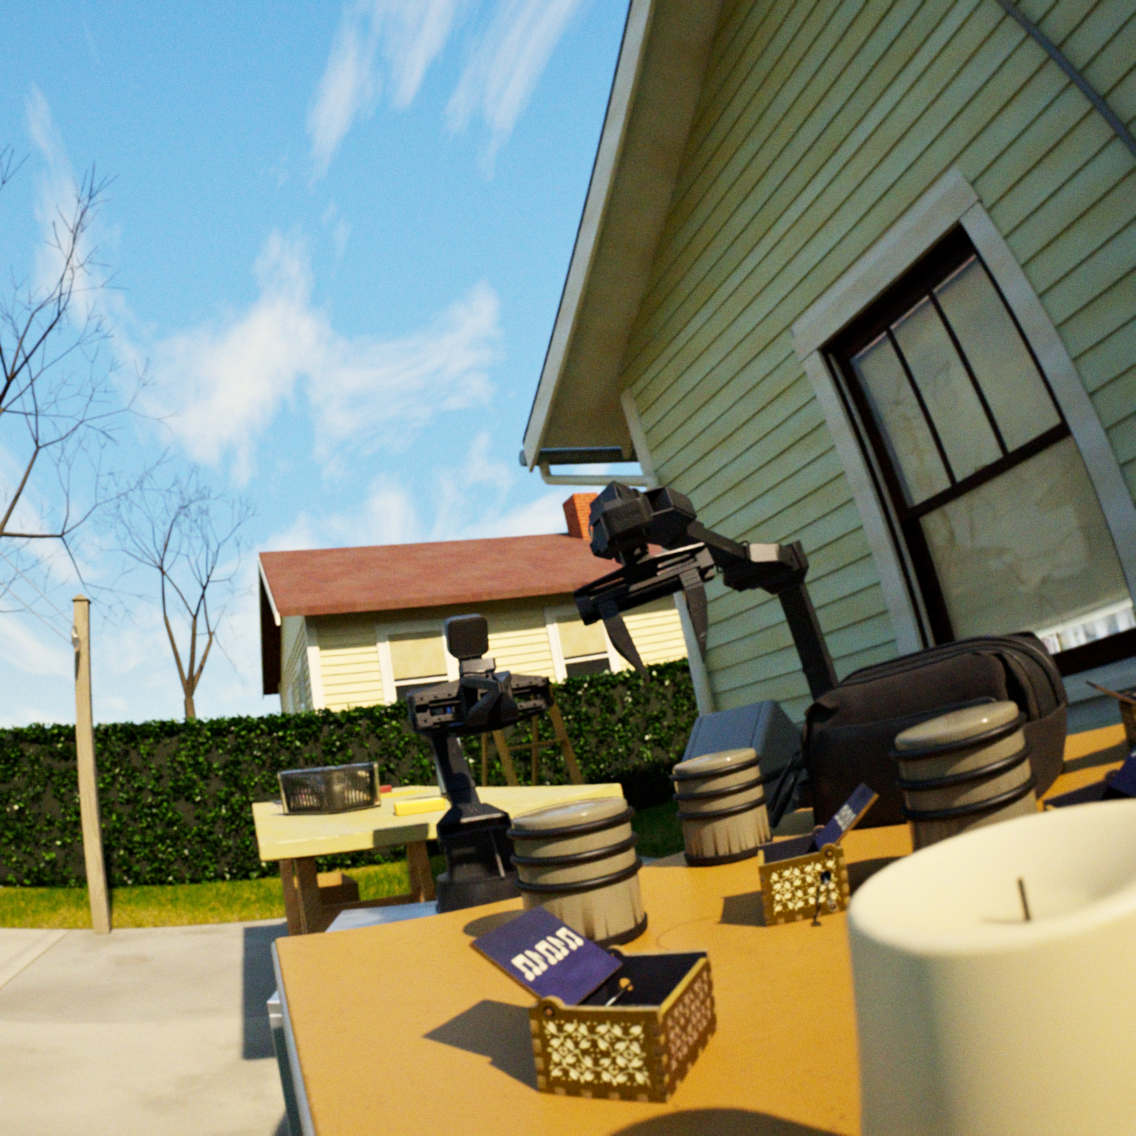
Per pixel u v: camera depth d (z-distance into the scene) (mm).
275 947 486
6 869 4631
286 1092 548
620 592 693
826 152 2272
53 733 5161
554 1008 206
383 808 1833
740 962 280
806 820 570
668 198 3350
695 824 527
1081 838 83
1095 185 1232
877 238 2116
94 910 3230
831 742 505
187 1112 1220
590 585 703
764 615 2877
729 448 3102
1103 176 1200
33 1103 1181
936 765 286
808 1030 187
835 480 2452
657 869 548
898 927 79
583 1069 191
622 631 664
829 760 504
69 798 5004
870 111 2015
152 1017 1909
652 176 3251
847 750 489
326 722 5748
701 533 807
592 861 379
